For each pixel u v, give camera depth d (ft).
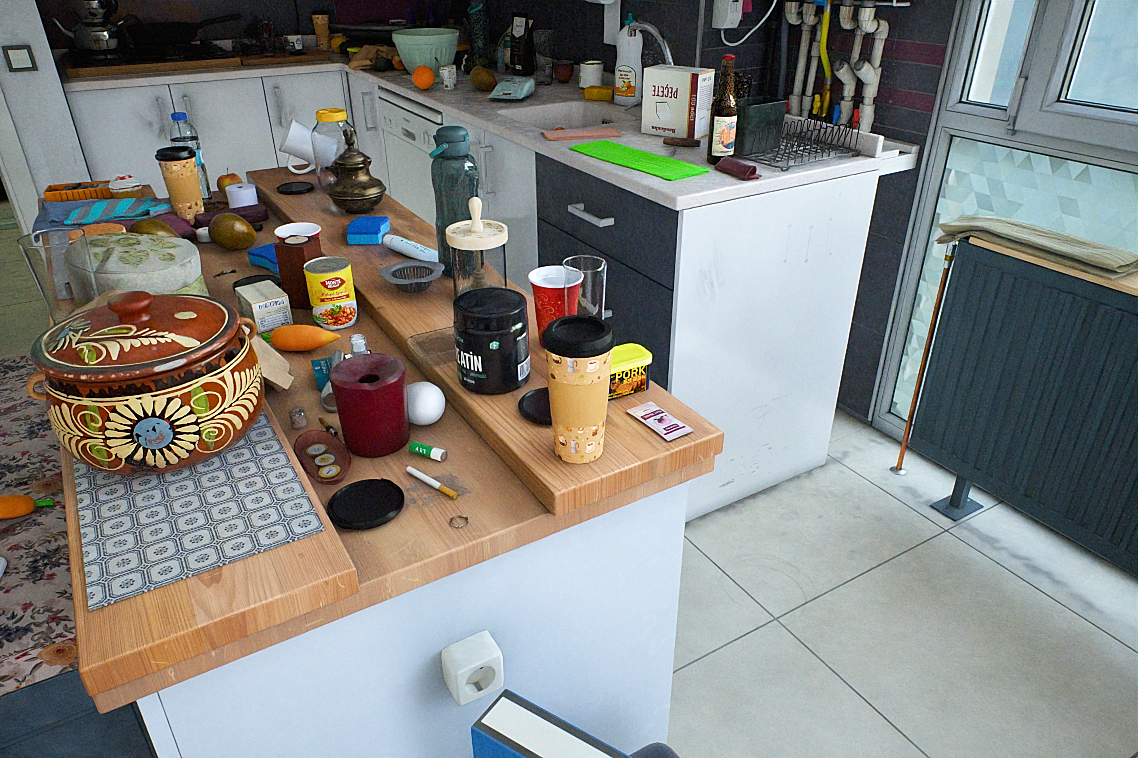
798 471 7.600
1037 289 5.895
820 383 7.189
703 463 3.337
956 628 5.956
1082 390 5.823
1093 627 5.964
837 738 5.156
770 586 6.338
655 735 4.173
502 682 3.148
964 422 6.735
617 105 8.289
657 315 6.125
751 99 6.408
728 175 5.911
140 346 2.810
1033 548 6.714
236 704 2.682
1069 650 5.777
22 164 9.428
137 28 11.158
